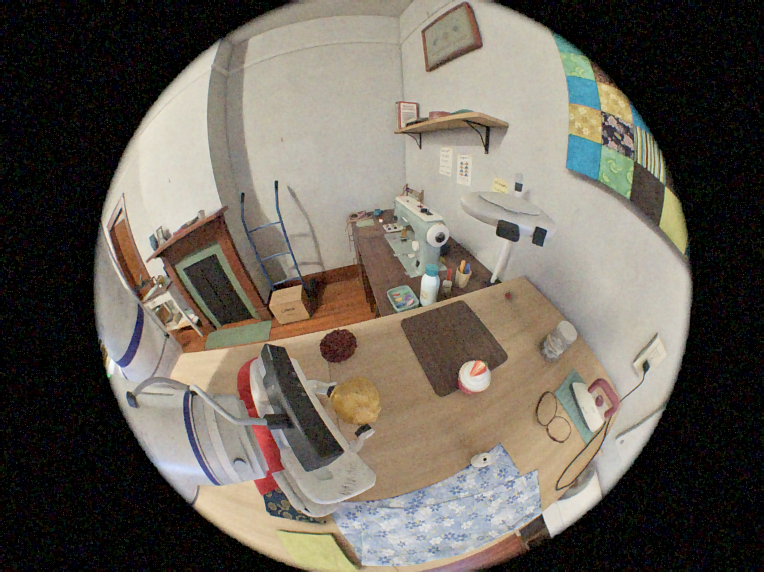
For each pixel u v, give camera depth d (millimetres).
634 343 153
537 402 264
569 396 241
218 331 1389
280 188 1220
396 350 409
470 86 446
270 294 1607
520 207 225
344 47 528
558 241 422
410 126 812
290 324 1526
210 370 316
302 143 1055
